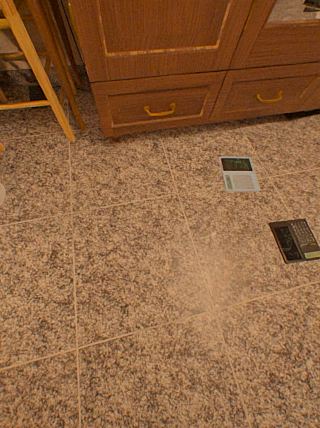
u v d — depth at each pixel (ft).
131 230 2.331
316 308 2.045
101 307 1.957
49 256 2.153
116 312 1.943
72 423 1.580
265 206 2.564
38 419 1.581
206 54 1.916
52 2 2.469
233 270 2.179
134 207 2.468
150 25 1.605
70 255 2.168
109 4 1.441
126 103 2.217
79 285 2.037
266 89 2.484
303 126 3.288
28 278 2.044
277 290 2.107
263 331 1.930
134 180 2.648
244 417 1.644
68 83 2.322
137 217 2.409
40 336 1.827
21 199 2.444
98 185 2.587
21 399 1.629
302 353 1.864
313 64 2.298
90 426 1.577
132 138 2.986
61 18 2.640
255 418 1.645
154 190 2.593
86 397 1.654
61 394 1.655
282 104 2.823
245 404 1.681
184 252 2.243
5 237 2.223
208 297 2.044
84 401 1.642
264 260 2.245
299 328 1.956
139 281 2.082
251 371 1.785
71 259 2.150
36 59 1.862
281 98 2.534
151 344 1.840
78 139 2.926
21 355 1.758
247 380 1.754
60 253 2.173
